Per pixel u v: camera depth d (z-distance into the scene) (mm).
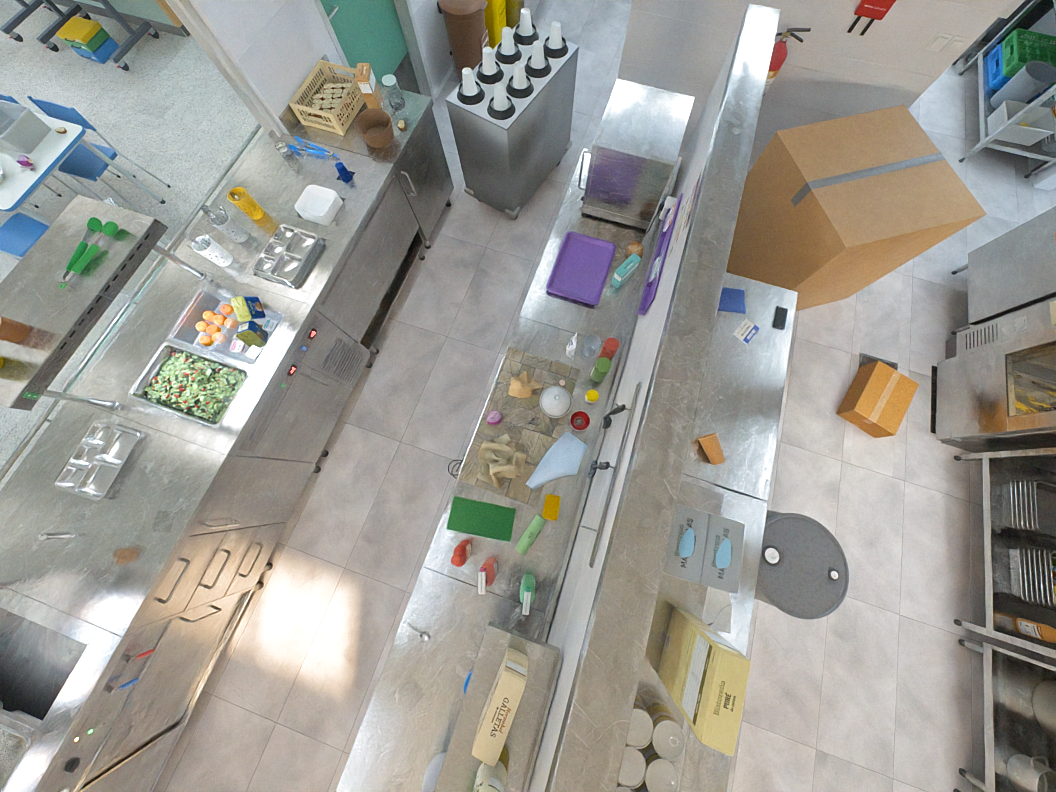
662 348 983
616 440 1253
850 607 2231
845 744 2035
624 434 1102
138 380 1713
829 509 2395
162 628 1611
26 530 1524
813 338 2748
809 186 2011
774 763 2009
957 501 2414
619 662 774
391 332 2741
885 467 2475
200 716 2054
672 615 1011
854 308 2823
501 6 3157
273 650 2148
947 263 2946
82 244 1299
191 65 3543
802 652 2161
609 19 3774
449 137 3299
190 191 3107
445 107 3404
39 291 1270
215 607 1868
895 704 2090
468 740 958
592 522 1208
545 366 1746
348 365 2313
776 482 2442
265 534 2053
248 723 2046
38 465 1600
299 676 2111
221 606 1937
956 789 1975
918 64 2201
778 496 2416
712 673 758
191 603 1707
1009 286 2402
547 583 1478
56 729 1330
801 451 2503
